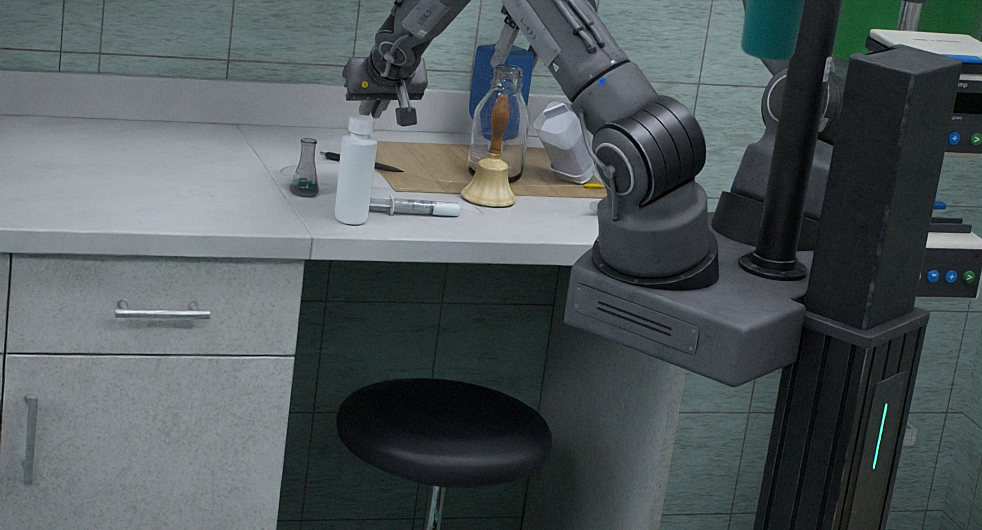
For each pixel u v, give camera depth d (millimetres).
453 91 3662
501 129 3314
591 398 3689
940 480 4234
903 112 2714
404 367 3822
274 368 3166
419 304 3789
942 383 4159
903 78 2705
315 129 3602
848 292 2805
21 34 3435
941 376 4153
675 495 4071
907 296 2872
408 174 3424
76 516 3155
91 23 3461
